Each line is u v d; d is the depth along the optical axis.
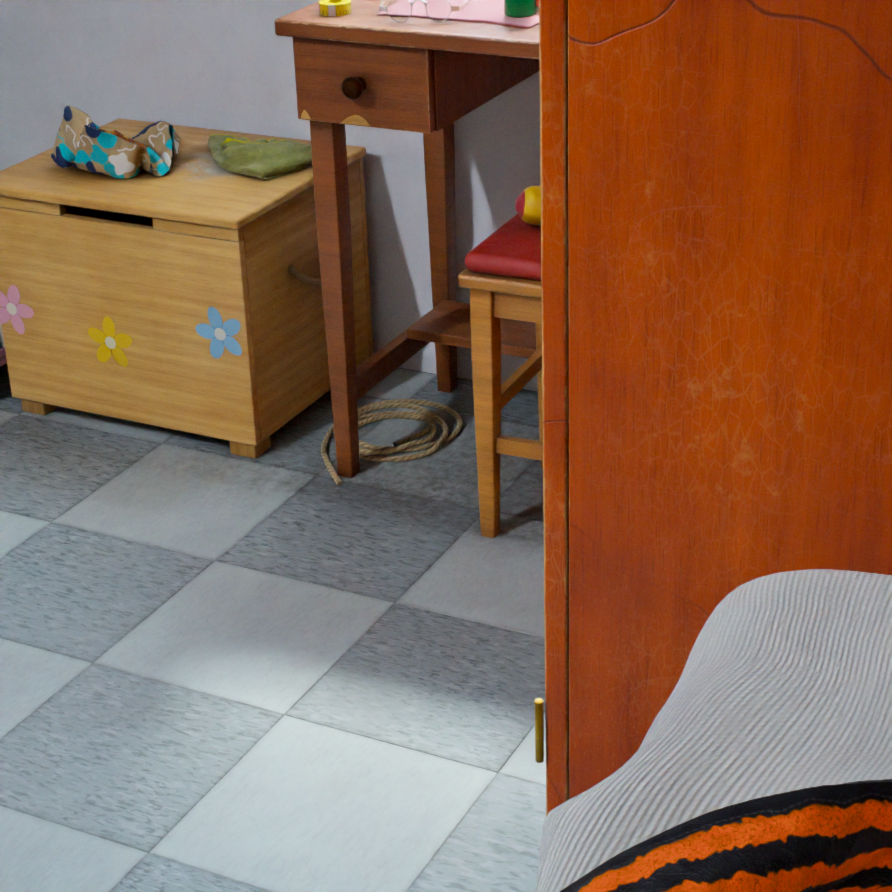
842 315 1.016
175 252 2.851
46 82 3.382
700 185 1.022
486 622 2.491
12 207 2.967
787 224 1.008
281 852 2.060
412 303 3.214
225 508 2.816
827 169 0.985
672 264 1.050
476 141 3.022
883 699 0.780
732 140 1.003
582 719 1.220
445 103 2.557
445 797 2.142
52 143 3.436
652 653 1.171
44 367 3.082
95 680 2.392
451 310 3.049
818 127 0.977
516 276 2.491
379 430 3.051
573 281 1.085
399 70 2.516
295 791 2.161
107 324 2.977
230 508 2.816
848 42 0.951
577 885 0.638
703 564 1.125
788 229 1.009
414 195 3.120
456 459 2.944
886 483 1.046
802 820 0.648
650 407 1.096
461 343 2.947
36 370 3.094
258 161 2.955
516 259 2.485
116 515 2.807
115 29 3.261
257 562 2.661
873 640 0.812
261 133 3.211
